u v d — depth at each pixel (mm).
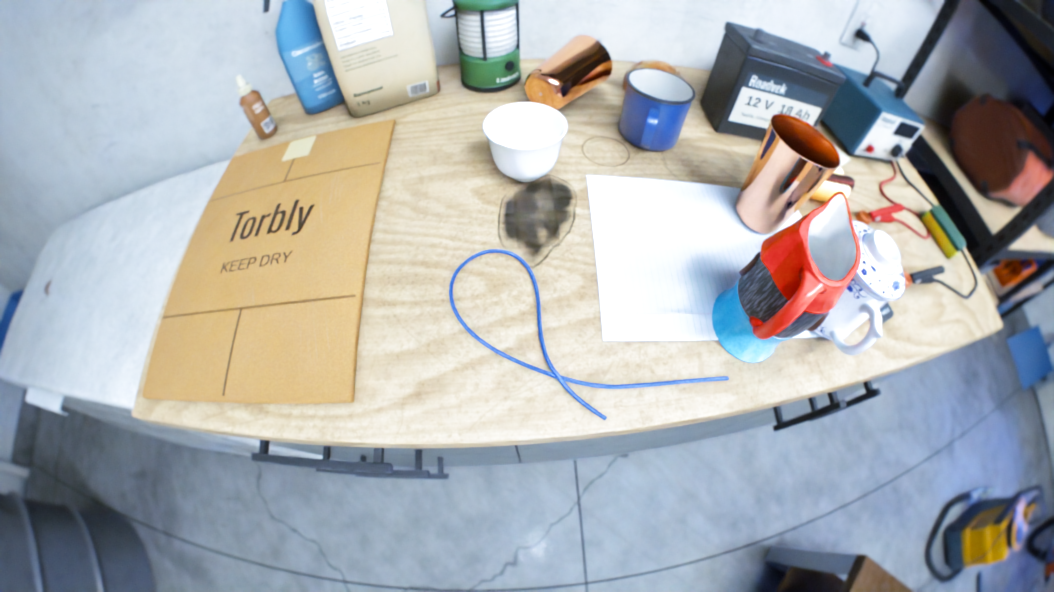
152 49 375
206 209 401
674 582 868
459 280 346
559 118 371
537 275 348
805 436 1068
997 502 594
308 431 273
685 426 532
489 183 410
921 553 734
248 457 1040
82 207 617
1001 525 459
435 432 277
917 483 894
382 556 917
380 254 362
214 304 325
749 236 373
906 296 335
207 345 301
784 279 219
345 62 405
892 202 421
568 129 462
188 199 501
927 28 364
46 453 850
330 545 920
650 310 328
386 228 379
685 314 326
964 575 593
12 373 298
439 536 959
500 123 387
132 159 564
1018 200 355
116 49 332
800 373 294
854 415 1085
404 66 447
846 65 519
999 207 403
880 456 986
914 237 389
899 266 237
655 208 390
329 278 339
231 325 313
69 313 380
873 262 234
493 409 287
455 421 282
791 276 213
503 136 403
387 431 276
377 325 323
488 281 345
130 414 400
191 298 329
